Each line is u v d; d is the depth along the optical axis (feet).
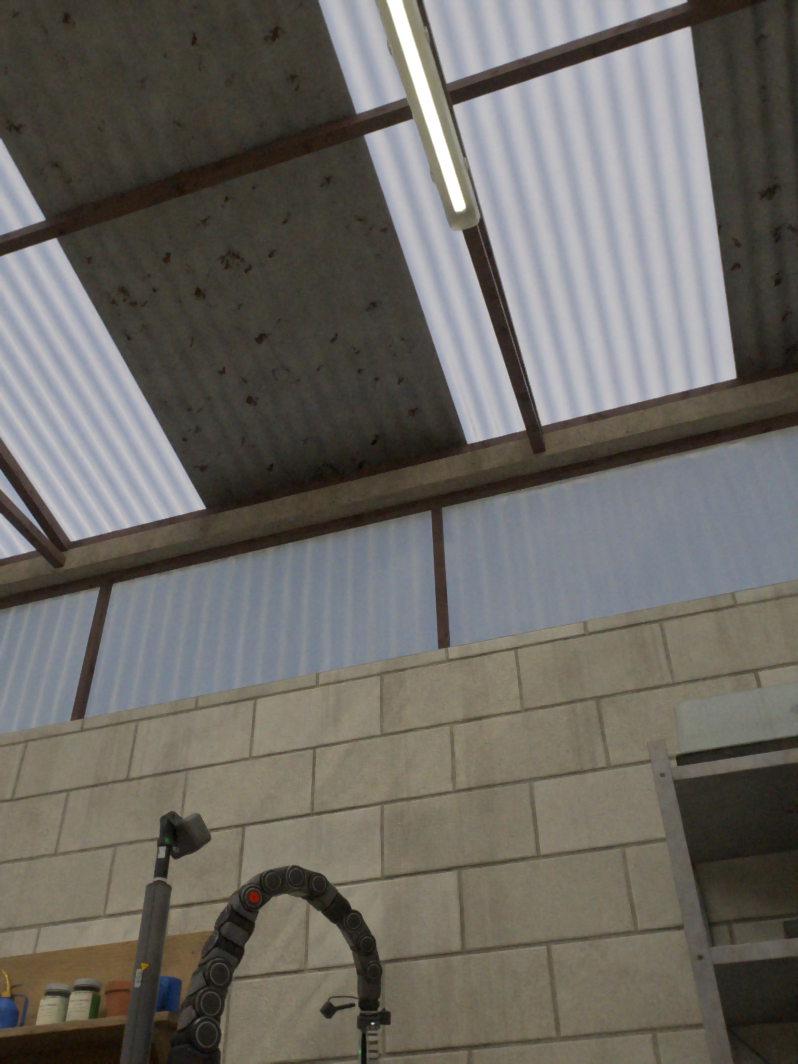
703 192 9.175
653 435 10.119
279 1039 7.519
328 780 8.780
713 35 8.345
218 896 8.430
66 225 9.525
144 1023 5.929
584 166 9.095
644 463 10.273
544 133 8.954
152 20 8.554
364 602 10.425
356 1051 7.279
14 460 11.301
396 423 10.999
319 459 11.361
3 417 11.214
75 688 11.037
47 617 11.846
